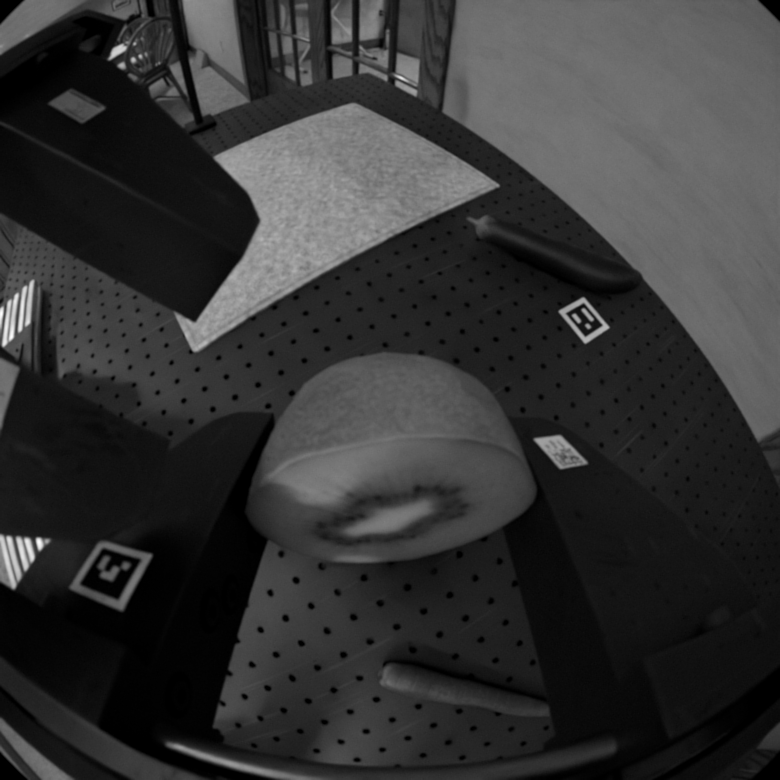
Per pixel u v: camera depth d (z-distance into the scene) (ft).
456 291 1.385
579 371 1.267
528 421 0.312
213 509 0.208
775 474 1.361
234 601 0.208
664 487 1.093
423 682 0.781
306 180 1.633
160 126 0.176
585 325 1.352
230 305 1.315
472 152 1.817
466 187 1.644
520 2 1.326
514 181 1.718
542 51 1.514
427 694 0.769
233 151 1.774
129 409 1.147
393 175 1.660
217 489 0.225
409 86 3.189
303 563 0.985
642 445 1.157
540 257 1.367
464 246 1.487
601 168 1.757
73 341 1.255
